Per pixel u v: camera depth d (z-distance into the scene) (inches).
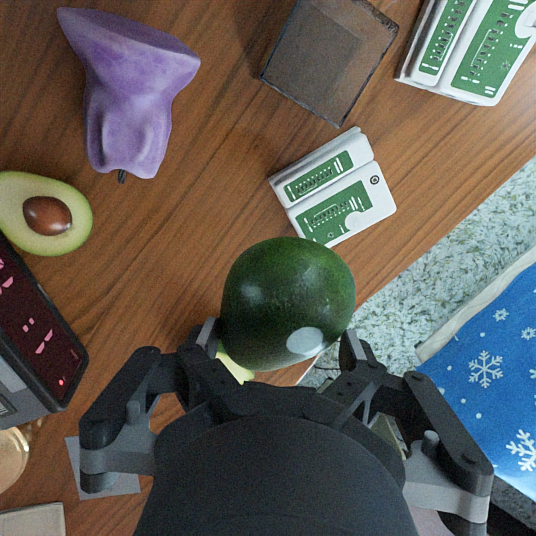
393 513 3.53
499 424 37.83
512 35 13.83
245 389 5.73
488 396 39.87
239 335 8.19
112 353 19.32
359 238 17.73
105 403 5.68
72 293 17.74
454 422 5.88
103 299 18.00
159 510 3.52
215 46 14.03
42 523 23.75
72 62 13.92
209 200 16.39
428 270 56.30
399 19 14.18
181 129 15.11
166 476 3.97
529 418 36.34
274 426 3.96
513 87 15.53
